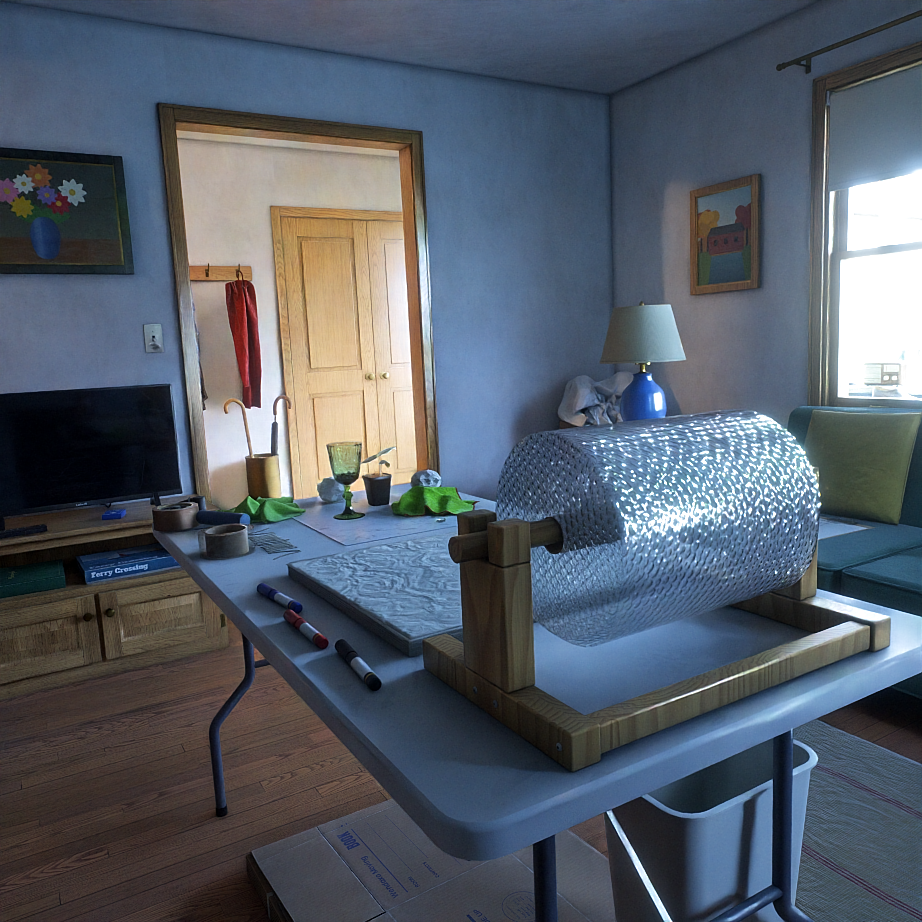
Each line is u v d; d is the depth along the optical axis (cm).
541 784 69.1
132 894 166.5
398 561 135.6
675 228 393.3
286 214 501.0
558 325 421.3
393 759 74.5
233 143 481.3
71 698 265.9
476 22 318.8
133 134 306.7
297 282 510.5
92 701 262.7
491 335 400.2
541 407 420.9
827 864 164.6
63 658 274.2
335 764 215.1
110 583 281.5
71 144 296.2
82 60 295.3
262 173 492.0
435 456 389.1
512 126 394.2
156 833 187.6
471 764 73.0
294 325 512.3
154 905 162.8
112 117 302.4
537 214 407.2
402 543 148.1
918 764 199.5
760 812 109.7
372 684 89.2
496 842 63.8
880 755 204.5
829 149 316.2
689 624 105.6
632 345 308.5
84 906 163.6
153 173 311.8
